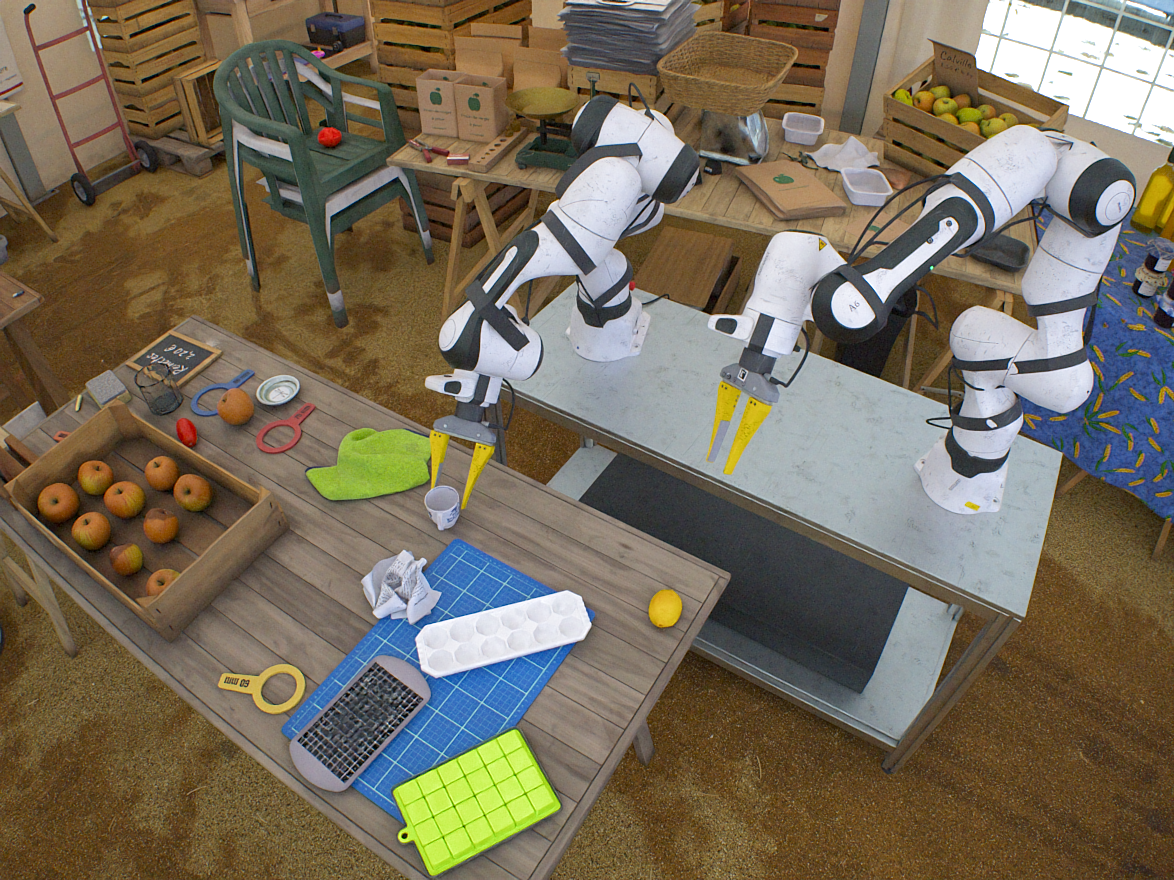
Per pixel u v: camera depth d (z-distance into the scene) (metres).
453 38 2.803
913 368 2.927
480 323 1.197
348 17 4.836
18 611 2.091
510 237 3.230
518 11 3.091
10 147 3.688
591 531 1.397
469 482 1.376
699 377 1.690
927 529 1.400
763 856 1.692
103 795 1.730
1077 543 2.331
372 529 1.392
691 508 2.098
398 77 3.003
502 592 1.300
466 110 2.478
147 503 1.418
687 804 1.781
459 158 2.417
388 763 1.087
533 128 2.603
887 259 0.956
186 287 3.280
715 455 1.196
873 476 1.492
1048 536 2.351
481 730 1.127
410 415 2.703
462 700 1.160
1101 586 2.213
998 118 2.249
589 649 1.230
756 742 1.890
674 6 2.252
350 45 4.881
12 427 2.521
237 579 1.308
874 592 1.910
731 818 1.756
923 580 1.352
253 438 1.552
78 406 1.608
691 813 1.765
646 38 2.217
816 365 1.727
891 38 3.501
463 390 1.327
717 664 2.045
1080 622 2.124
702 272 2.956
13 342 2.077
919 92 2.302
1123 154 3.235
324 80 2.962
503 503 1.440
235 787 1.773
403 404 2.743
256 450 1.528
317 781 1.053
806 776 1.827
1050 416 2.249
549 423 2.682
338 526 1.395
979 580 1.319
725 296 3.044
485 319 1.196
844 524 1.407
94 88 4.029
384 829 1.022
